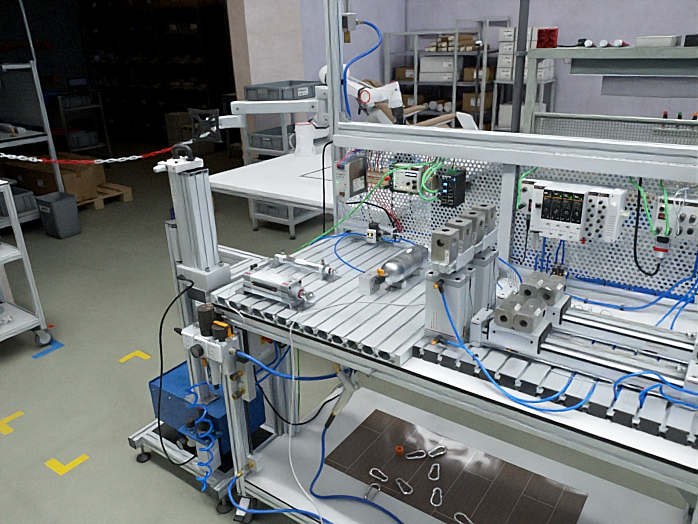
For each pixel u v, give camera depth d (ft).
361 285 5.700
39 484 7.590
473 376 4.498
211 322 5.710
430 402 8.987
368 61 20.847
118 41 30.424
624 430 3.856
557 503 6.184
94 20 32.770
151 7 28.510
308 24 17.843
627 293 5.537
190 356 6.832
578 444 3.937
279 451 7.095
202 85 27.957
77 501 7.287
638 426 3.869
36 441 8.404
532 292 4.846
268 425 7.928
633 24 18.010
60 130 26.344
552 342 4.430
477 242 4.812
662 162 4.972
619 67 8.848
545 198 5.316
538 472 6.629
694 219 4.793
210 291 6.110
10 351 10.871
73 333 11.468
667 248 5.128
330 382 9.577
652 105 18.420
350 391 5.314
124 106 32.494
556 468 6.679
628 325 4.642
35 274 14.420
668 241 5.102
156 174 24.517
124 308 12.460
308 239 16.270
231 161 26.639
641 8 17.754
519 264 6.145
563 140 5.424
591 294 5.747
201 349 5.700
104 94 33.191
